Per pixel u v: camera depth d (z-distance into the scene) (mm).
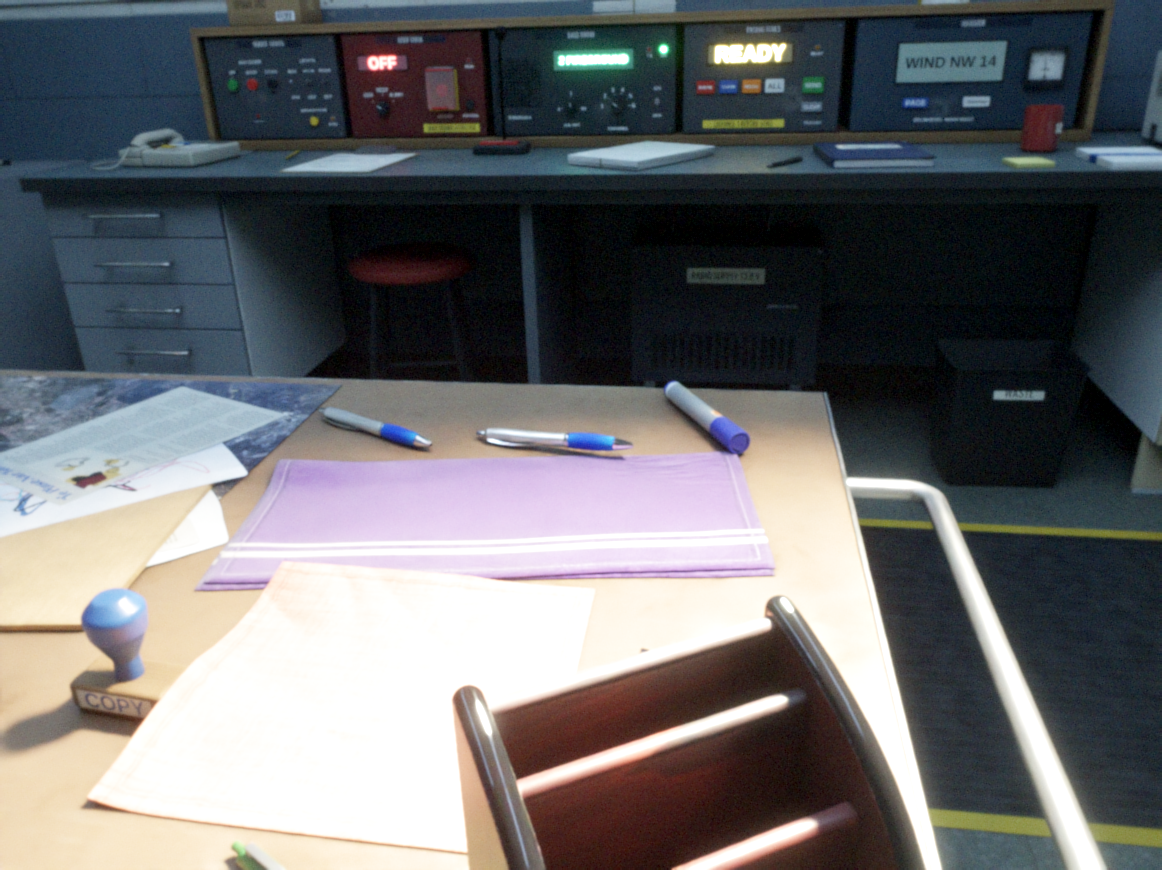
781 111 2322
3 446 798
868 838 281
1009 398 2153
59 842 405
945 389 2244
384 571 589
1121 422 2592
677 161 2110
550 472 718
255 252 2384
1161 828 1311
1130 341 2256
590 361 2913
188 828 410
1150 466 2187
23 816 419
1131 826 1316
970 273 2589
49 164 2820
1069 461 2379
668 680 297
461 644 524
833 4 2419
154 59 2743
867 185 1921
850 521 641
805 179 1935
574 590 571
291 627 544
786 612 307
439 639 529
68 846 403
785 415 814
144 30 2713
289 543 630
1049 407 2156
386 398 879
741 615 544
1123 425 2573
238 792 427
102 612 453
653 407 840
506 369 2967
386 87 2443
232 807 419
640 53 2317
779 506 664
